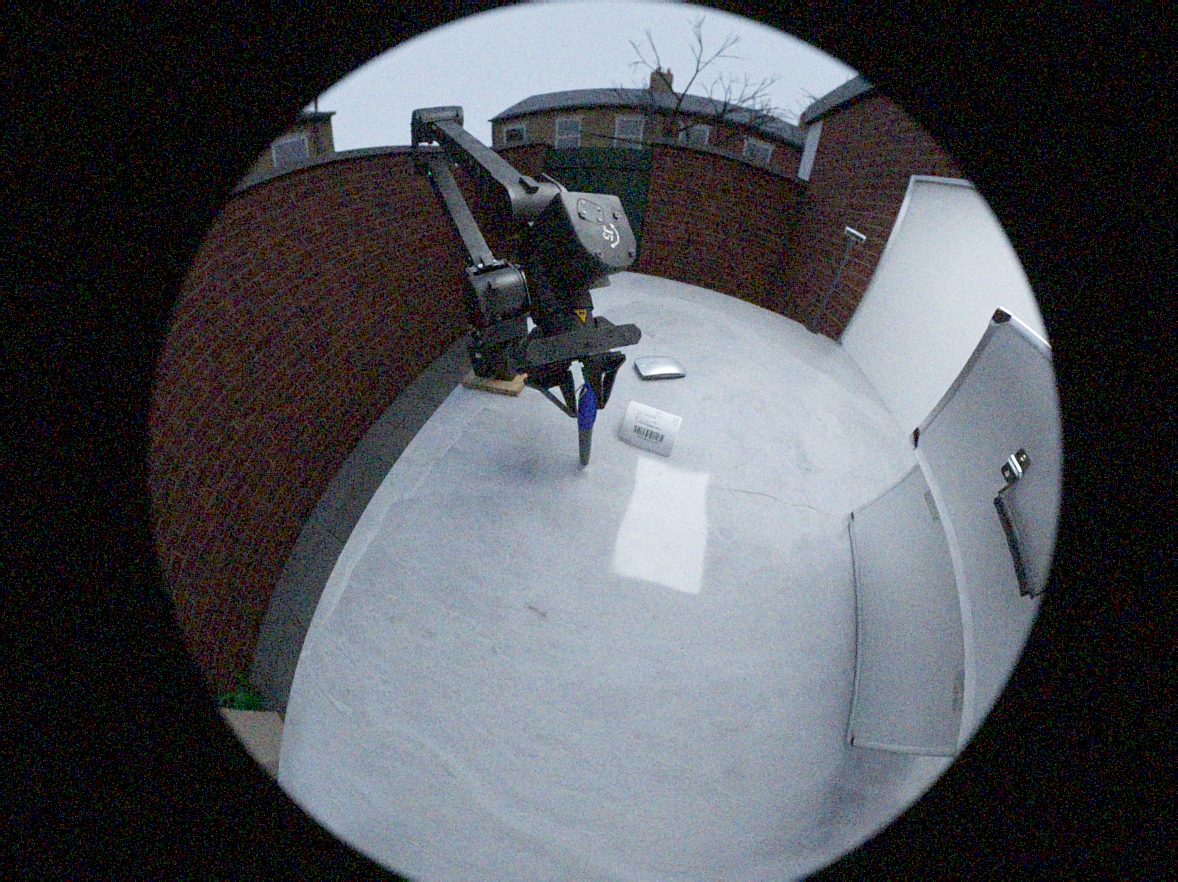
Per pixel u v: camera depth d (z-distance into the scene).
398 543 0.253
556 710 0.175
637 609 0.243
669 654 0.215
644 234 1.785
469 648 0.200
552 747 0.150
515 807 0.099
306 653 0.134
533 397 0.421
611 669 0.204
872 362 0.674
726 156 1.019
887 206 0.377
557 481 0.328
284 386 0.725
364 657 0.163
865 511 0.278
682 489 0.335
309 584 0.783
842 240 0.782
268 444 0.680
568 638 0.220
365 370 1.317
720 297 0.909
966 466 0.092
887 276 0.504
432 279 1.613
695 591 0.256
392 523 0.267
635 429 0.360
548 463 0.344
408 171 0.805
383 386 1.530
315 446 1.032
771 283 1.782
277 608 0.612
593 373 0.249
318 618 0.168
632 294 0.782
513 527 0.286
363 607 0.197
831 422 0.470
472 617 0.220
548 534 0.286
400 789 0.077
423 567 0.242
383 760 0.094
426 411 1.620
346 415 1.249
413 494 0.295
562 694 0.185
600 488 0.327
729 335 0.657
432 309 1.765
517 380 0.425
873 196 0.427
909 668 0.101
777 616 0.235
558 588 0.250
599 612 0.239
